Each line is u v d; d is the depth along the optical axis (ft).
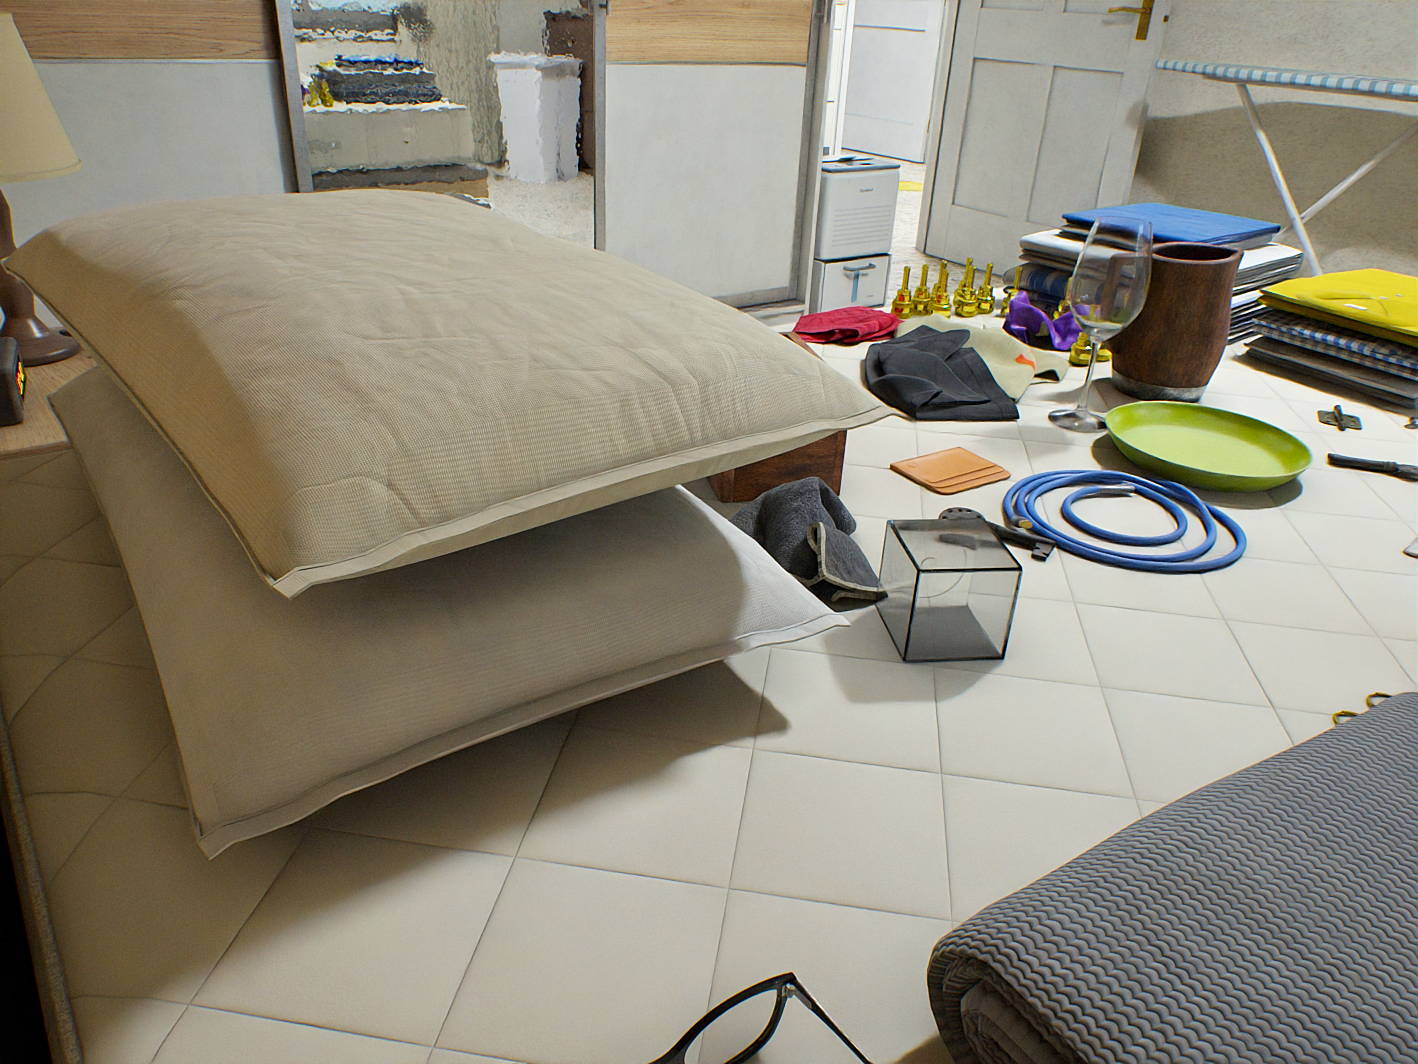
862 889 1.817
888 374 4.084
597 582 2.069
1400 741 1.795
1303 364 4.542
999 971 1.382
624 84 9.220
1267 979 1.338
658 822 1.940
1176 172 12.346
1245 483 3.342
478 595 1.946
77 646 2.346
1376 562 3.027
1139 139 12.231
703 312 2.206
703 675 2.365
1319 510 3.333
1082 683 2.408
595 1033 1.541
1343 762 1.732
